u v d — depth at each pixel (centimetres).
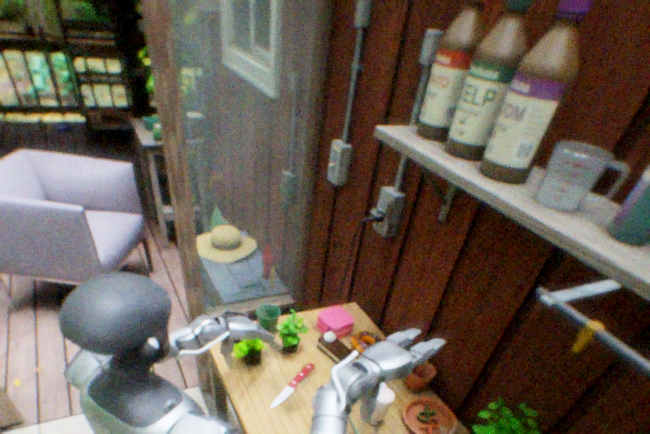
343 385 63.8
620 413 74.6
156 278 285.8
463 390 110.9
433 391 123.0
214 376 136.4
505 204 62.6
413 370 118.1
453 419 108.4
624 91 61.9
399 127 86.7
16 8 1526.2
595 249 52.8
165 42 110.0
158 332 53.7
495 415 84.7
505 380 96.8
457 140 73.6
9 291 259.9
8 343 229.5
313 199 161.6
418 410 111.6
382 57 106.8
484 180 67.7
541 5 69.3
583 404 81.7
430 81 77.2
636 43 59.2
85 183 235.4
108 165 235.6
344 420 62.8
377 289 136.7
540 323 84.7
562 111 70.5
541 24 70.0
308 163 150.5
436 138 81.3
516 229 84.2
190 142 269.8
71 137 467.3
